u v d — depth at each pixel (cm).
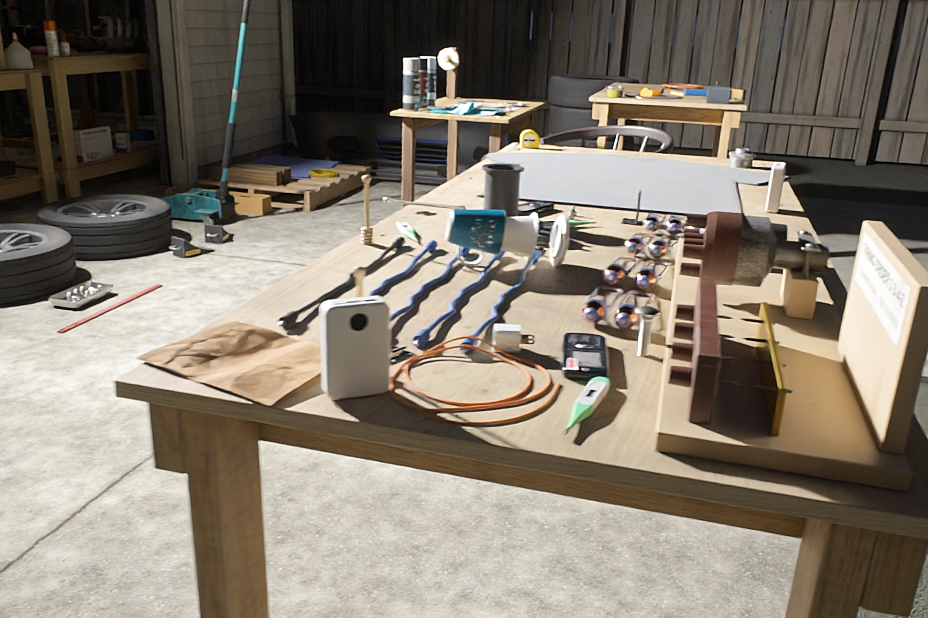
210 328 92.0
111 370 271.0
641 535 193.0
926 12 727.7
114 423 236.5
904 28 736.3
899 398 65.1
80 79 720.4
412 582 174.2
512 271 118.6
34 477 208.0
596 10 803.5
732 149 809.2
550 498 206.8
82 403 247.7
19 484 204.7
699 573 180.3
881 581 66.1
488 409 76.1
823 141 784.1
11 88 456.5
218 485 82.8
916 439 73.3
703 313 78.5
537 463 69.2
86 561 177.1
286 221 474.3
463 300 105.5
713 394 69.3
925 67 740.0
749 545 190.7
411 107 335.6
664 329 97.9
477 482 212.8
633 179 190.8
